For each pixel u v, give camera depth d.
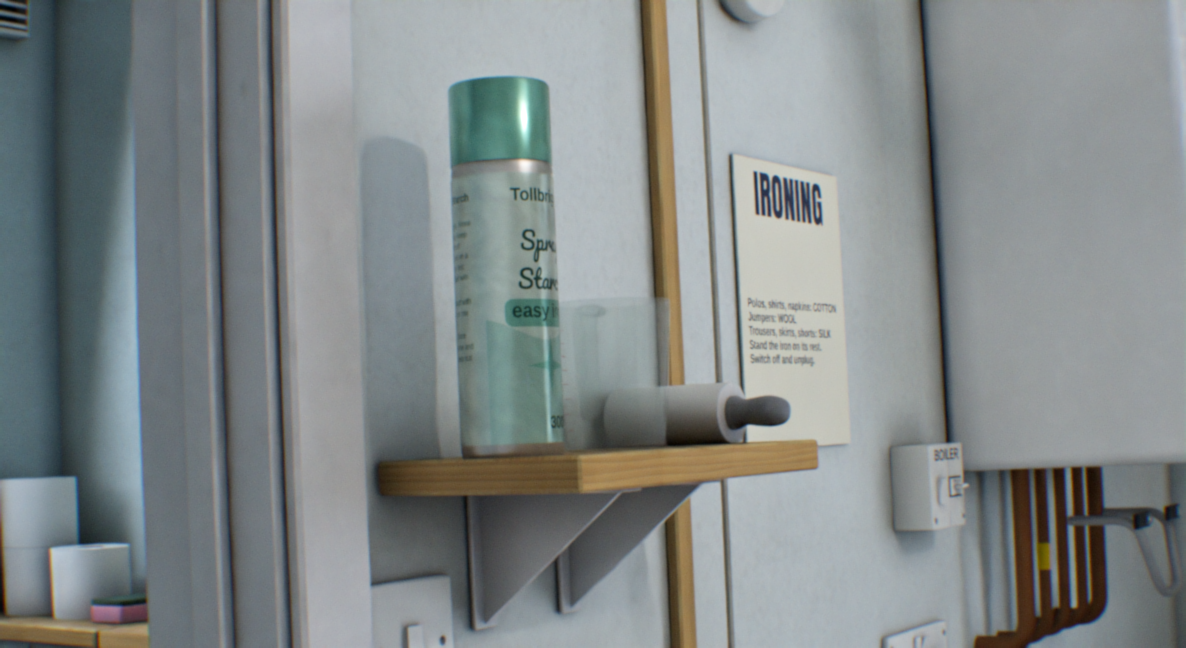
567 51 1.266
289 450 0.985
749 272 1.463
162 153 1.047
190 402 1.009
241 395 0.998
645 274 1.333
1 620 2.246
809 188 1.570
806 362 1.540
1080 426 1.714
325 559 0.994
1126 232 1.691
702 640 1.364
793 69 1.571
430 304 1.113
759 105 1.510
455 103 1.037
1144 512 1.861
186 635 1.023
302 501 0.982
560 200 1.244
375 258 1.071
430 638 1.076
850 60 1.677
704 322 1.403
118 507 2.424
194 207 1.011
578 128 1.270
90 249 2.476
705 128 1.328
